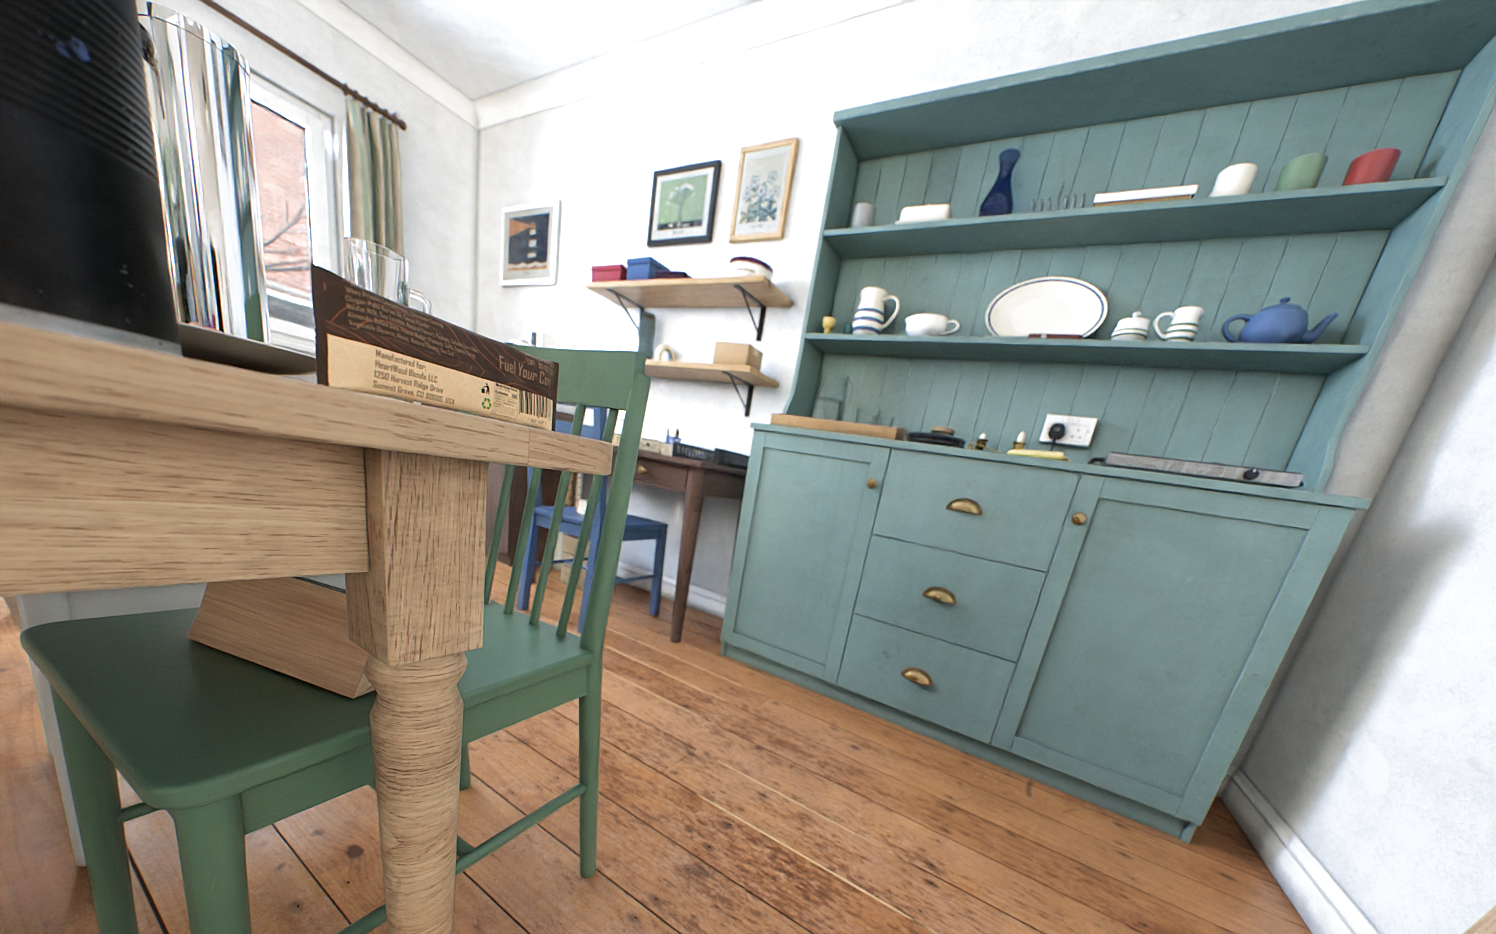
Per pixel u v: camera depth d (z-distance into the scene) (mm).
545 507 2026
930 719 1552
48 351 159
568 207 2610
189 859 365
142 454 243
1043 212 1408
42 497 223
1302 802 1206
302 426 217
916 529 1491
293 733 417
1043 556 1330
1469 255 1174
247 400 200
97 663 462
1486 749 820
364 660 481
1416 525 1128
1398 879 899
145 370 177
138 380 176
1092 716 1331
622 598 2493
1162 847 1238
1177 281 1415
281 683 484
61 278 182
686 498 1865
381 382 287
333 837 835
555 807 725
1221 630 1170
